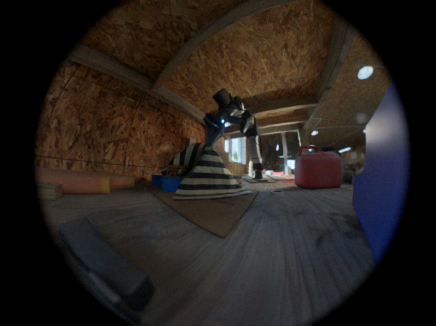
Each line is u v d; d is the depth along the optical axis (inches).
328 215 3.68
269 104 21.51
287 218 4.81
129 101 12.75
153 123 18.41
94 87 5.84
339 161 9.33
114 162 11.36
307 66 9.06
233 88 18.67
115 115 10.84
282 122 27.11
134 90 13.10
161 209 5.86
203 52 9.97
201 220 4.92
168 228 3.83
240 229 4.28
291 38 5.57
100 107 7.98
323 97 11.99
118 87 9.94
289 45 6.77
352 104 30.76
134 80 10.38
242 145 88.32
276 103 20.42
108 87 8.20
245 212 6.42
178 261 2.02
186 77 15.04
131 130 14.11
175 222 4.53
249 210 6.75
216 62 12.08
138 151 15.66
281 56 9.12
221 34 7.02
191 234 3.68
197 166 11.22
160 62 10.33
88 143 7.06
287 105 18.77
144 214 4.57
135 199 6.53
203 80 16.30
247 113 10.79
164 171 11.83
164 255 2.12
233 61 11.79
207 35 5.90
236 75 14.94
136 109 14.44
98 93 6.90
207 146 13.09
